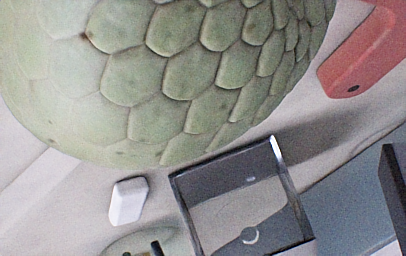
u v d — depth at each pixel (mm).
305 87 555
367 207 697
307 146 650
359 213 702
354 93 541
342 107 606
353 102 605
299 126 609
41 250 650
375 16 488
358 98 601
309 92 564
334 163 706
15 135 436
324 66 527
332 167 713
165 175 604
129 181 583
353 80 523
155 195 631
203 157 599
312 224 735
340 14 484
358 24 502
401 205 173
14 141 441
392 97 622
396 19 471
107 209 622
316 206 733
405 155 185
